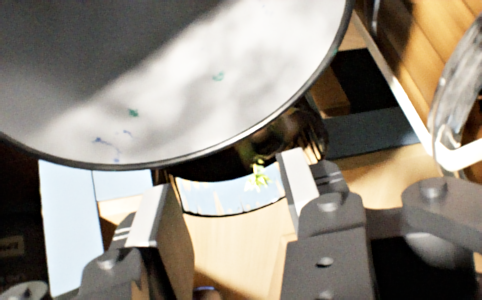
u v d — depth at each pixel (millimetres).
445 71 203
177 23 218
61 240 413
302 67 176
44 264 1712
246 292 587
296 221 124
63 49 202
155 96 199
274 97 181
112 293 94
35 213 1858
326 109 638
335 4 161
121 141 184
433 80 214
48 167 452
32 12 203
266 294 602
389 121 504
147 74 205
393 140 491
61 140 174
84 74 198
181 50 210
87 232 419
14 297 110
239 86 191
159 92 200
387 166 483
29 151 163
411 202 107
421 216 104
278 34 188
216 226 483
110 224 444
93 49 208
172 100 197
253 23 199
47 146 169
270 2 195
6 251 1696
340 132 493
